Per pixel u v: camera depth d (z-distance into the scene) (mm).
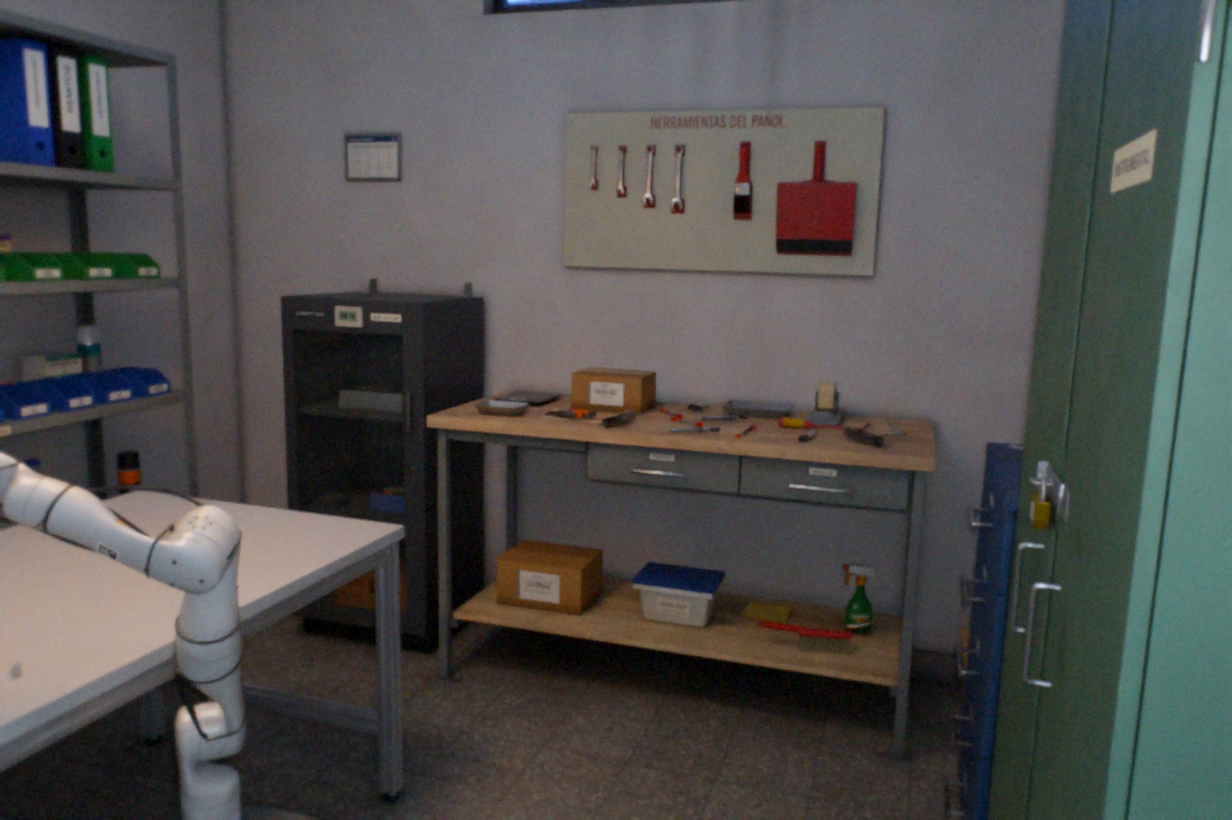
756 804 2425
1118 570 877
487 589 3287
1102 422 1003
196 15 3480
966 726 2302
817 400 3005
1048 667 1228
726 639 2913
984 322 2945
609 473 2789
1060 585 1182
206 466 3704
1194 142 759
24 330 2907
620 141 3191
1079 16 1406
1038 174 2835
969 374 2982
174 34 3387
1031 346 2914
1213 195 761
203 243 3600
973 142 2876
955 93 2871
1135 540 822
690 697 2998
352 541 2180
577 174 3254
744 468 2661
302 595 1983
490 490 3567
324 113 3539
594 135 3215
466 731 2754
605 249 3265
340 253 3609
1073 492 1145
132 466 3006
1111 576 904
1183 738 830
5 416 2478
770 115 3028
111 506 2415
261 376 3807
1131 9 1020
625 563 3443
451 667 3169
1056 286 1427
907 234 2974
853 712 2927
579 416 2866
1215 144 755
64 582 1877
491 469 3552
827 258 3042
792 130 3015
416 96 3414
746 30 3029
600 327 3334
